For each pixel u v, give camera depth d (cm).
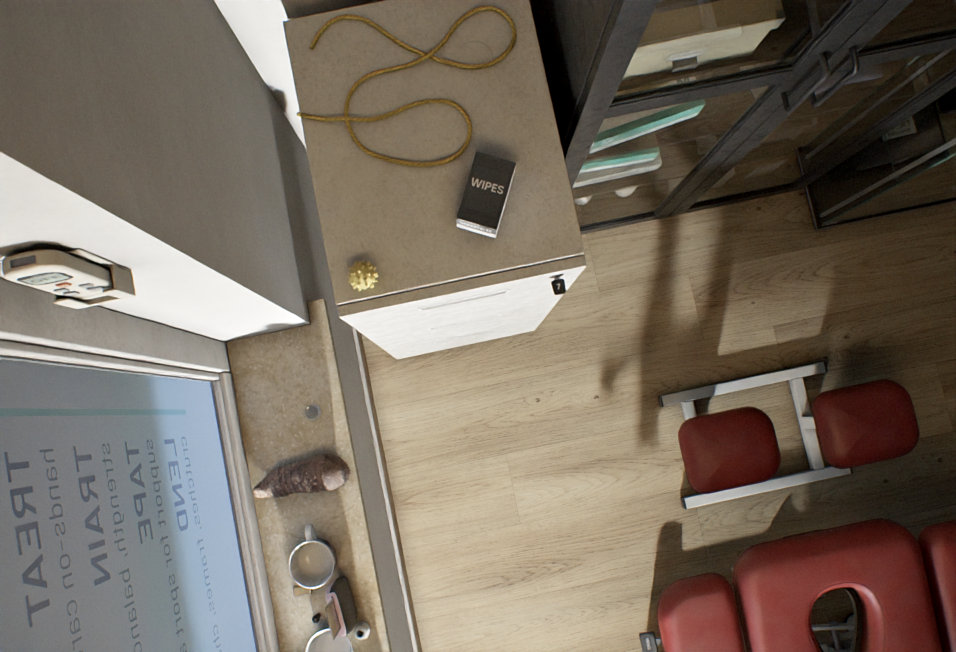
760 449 192.6
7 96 55.3
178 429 128.2
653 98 125.8
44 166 58.7
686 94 127.0
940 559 158.0
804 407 224.7
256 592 146.3
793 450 226.9
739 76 125.8
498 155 128.0
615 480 226.0
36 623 79.4
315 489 148.3
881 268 231.9
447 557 223.8
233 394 153.5
